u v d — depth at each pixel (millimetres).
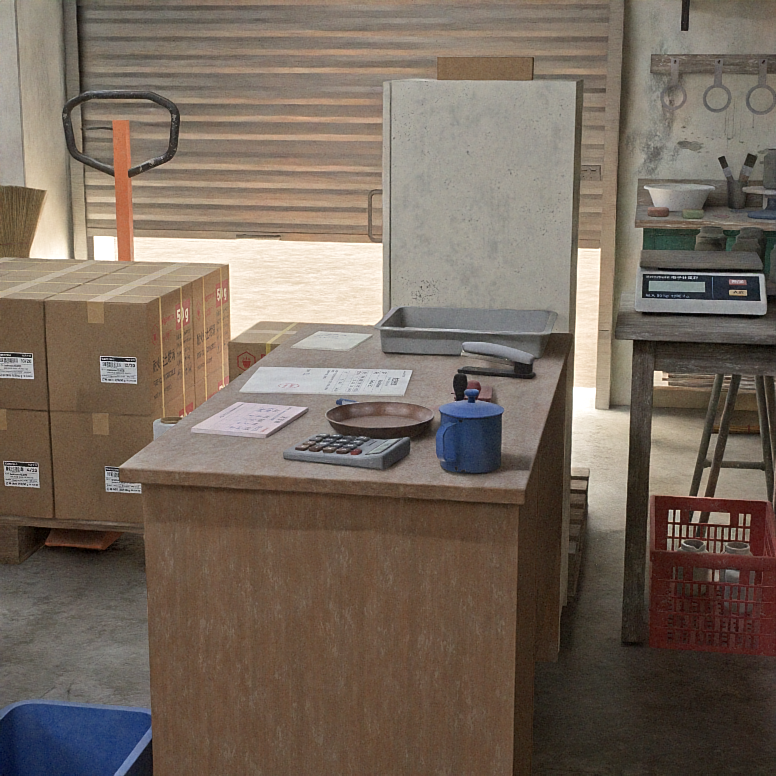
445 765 2159
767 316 3384
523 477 2076
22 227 5471
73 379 3815
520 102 3105
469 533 2073
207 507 2136
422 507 2077
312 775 2202
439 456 2073
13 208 5468
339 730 2177
